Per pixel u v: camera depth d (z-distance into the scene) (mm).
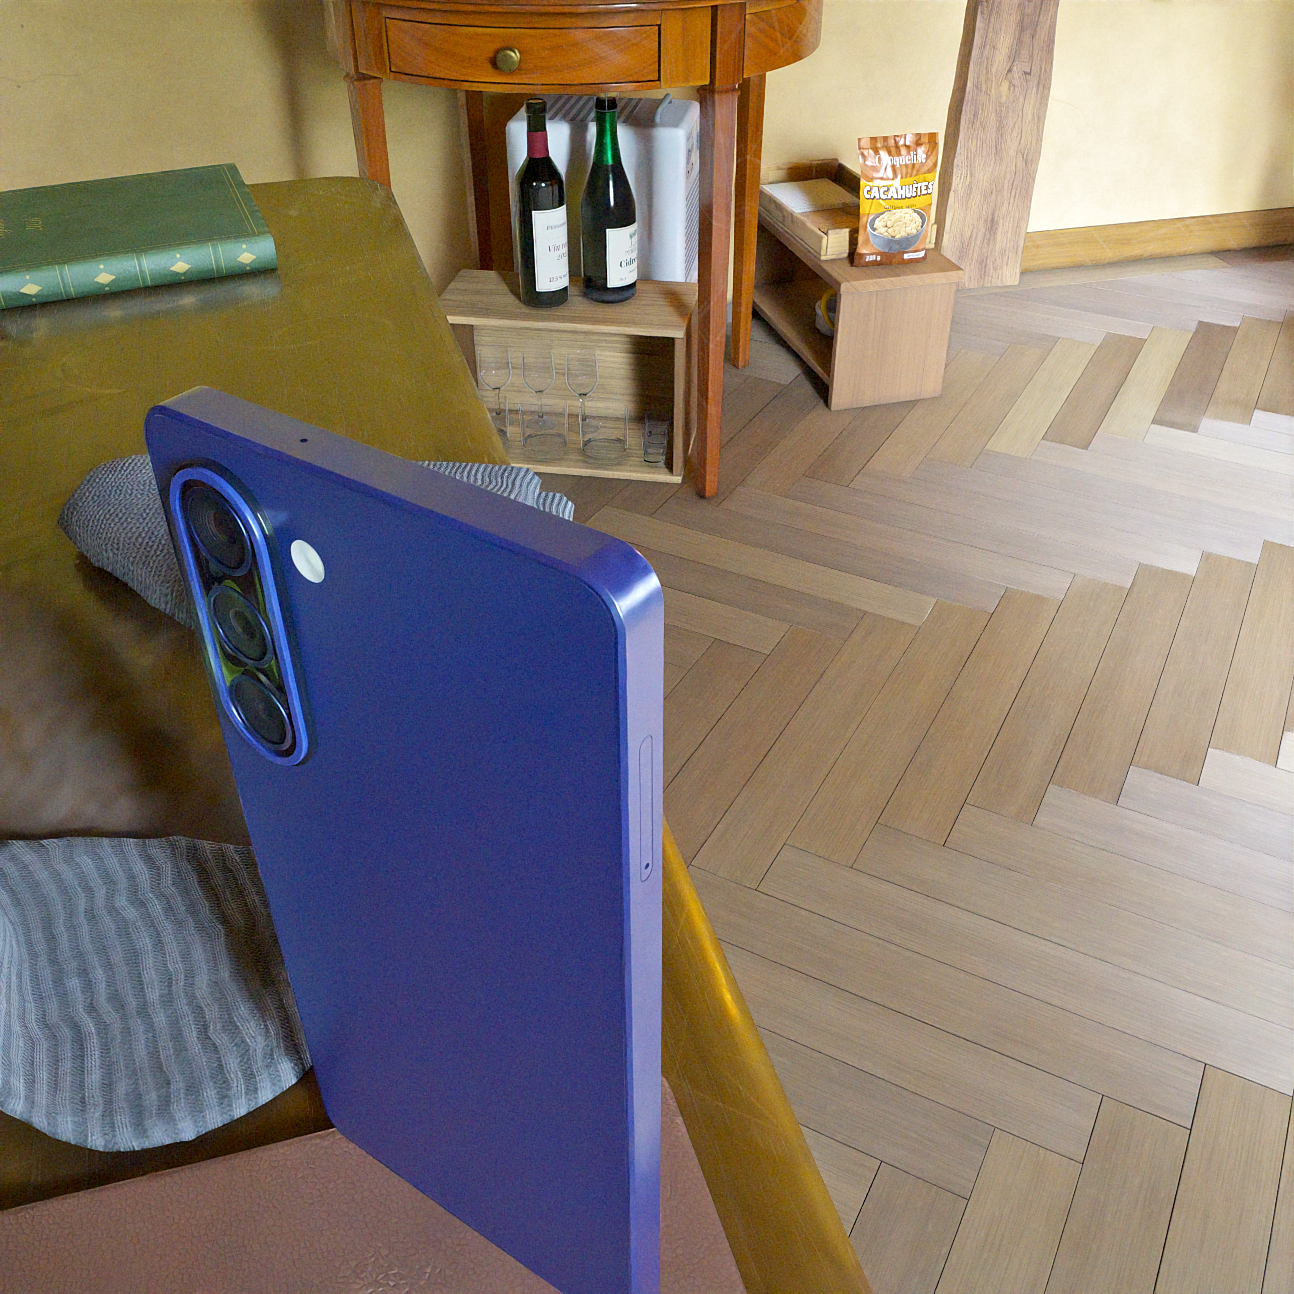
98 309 626
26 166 2123
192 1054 273
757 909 1319
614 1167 192
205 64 2115
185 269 649
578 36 1539
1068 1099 1136
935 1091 1144
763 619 1737
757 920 1307
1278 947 1276
